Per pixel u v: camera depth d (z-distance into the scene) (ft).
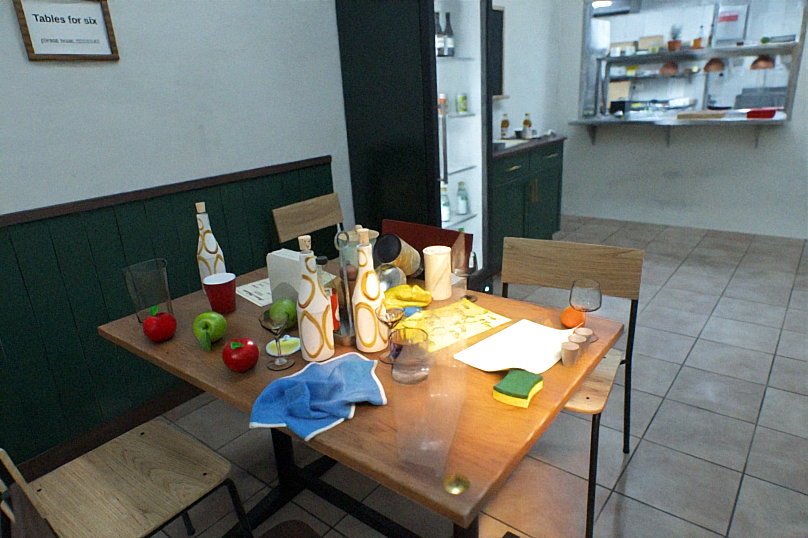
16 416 6.298
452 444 2.947
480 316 4.524
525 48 14.622
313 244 9.576
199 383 3.816
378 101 9.090
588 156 16.657
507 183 11.891
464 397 3.381
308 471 6.141
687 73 23.804
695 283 11.338
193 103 7.418
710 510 5.497
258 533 5.554
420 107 8.583
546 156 13.275
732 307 10.102
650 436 6.667
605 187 16.606
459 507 2.506
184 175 7.486
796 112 13.127
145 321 4.341
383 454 2.900
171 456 4.501
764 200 14.078
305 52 8.788
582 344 3.700
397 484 2.714
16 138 5.883
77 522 3.848
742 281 11.304
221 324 4.271
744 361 8.231
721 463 6.141
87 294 6.699
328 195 9.340
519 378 3.382
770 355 8.356
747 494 5.673
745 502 5.571
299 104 8.865
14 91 5.800
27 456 6.461
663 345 8.859
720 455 6.268
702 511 5.491
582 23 15.628
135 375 7.361
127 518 3.857
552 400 3.293
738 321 9.534
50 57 5.960
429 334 4.250
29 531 2.373
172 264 7.526
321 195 9.537
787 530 5.207
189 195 7.555
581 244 5.787
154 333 4.312
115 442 4.732
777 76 30.043
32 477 6.534
